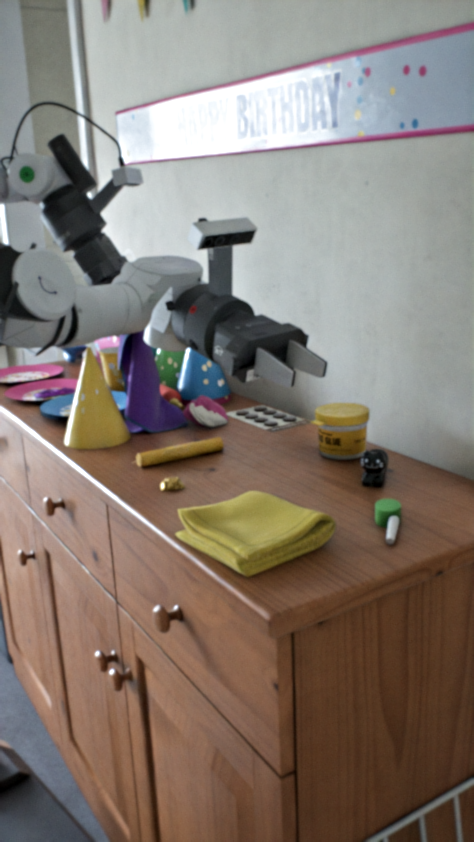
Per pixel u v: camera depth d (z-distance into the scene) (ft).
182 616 3.032
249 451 3.834
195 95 4.854
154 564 3.197
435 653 2.822
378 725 2.741
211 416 4.229
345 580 2.505
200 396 4.301
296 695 2.489
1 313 2.513
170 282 3.187
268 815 2.681
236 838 2.983
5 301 2.533
